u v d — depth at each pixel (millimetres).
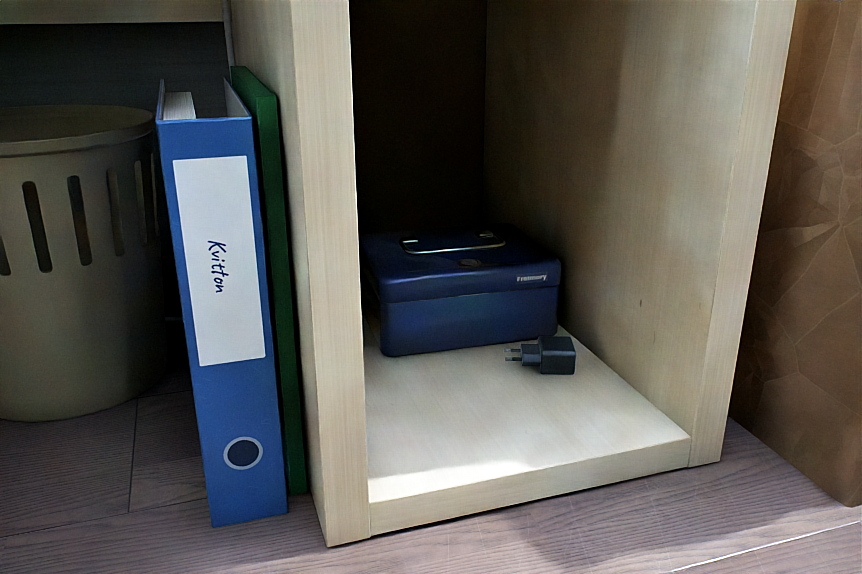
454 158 1003
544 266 783
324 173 456
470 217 1042
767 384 675
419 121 970
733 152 548
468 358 776
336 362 504
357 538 562
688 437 638
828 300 592
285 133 501
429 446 625
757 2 509
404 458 609
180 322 947
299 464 612
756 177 560
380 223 1003
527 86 861
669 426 653
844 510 601
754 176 560
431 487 573
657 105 629
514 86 895
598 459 613
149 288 756
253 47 642
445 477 585
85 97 876
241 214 501
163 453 677
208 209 493
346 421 523
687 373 633
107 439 698
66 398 720
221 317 522
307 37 425
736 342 614
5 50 834
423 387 719
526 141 881
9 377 702
